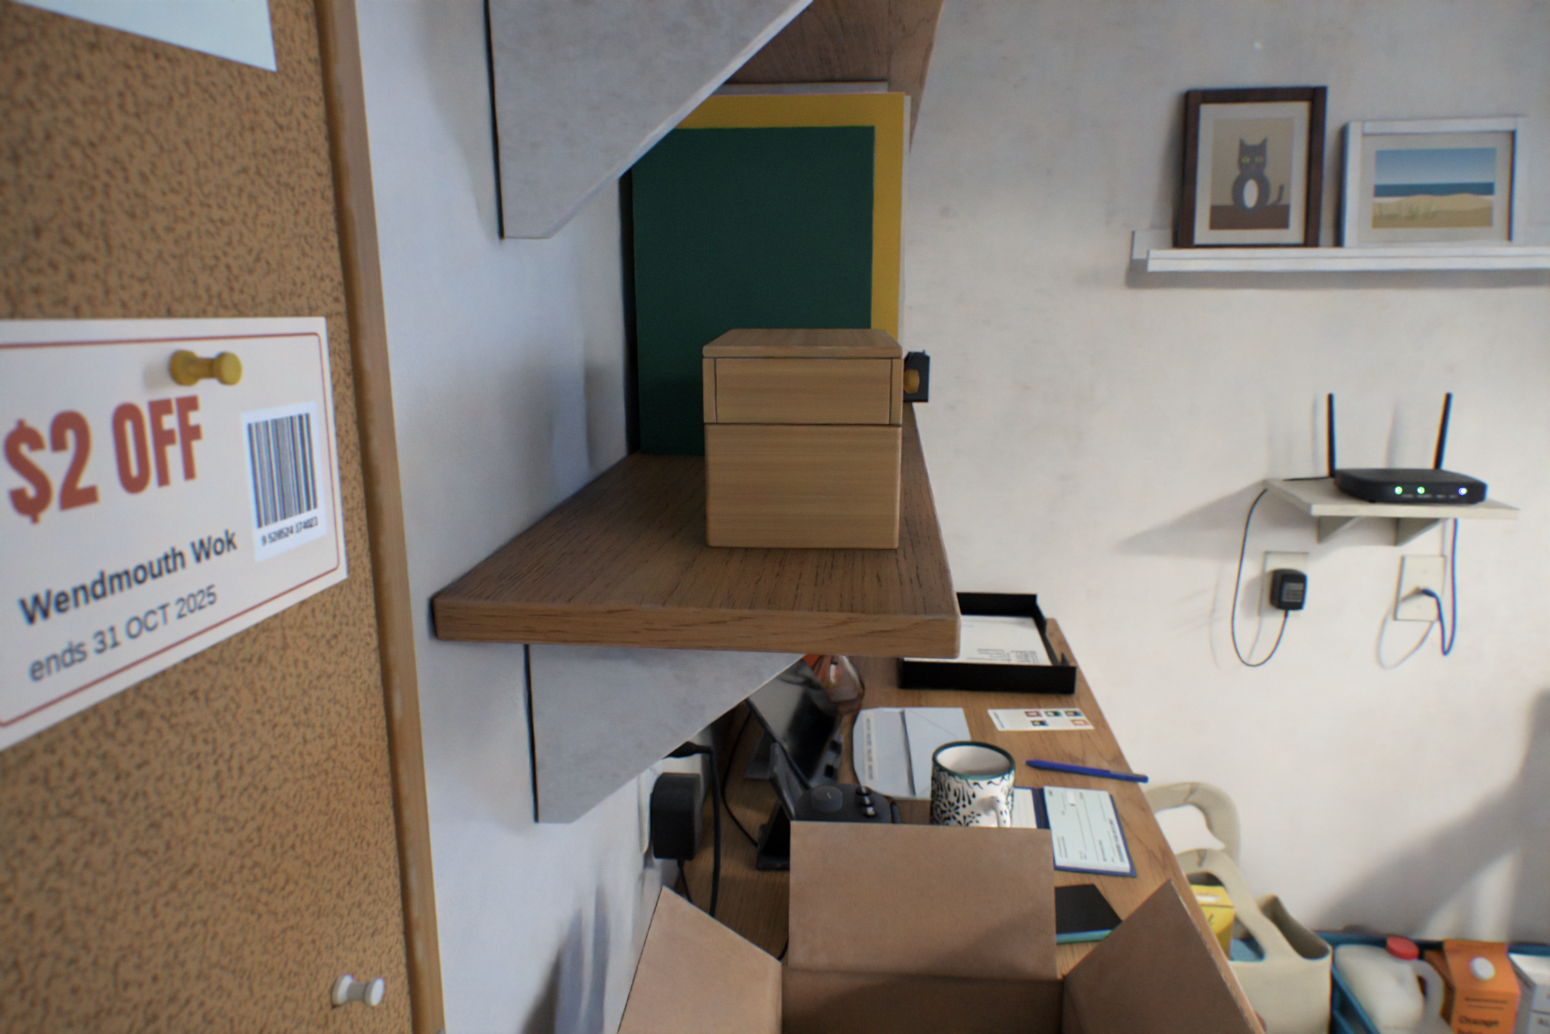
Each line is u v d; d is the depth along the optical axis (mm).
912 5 663
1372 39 1532
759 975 649
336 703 339
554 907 624
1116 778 1199
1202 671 1779
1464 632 1719
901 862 685
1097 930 912
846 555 497
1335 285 1615
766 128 706
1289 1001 1643
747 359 489
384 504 357
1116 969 625
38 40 216
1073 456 1716
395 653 369
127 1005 248
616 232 731
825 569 474
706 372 491
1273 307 1631
